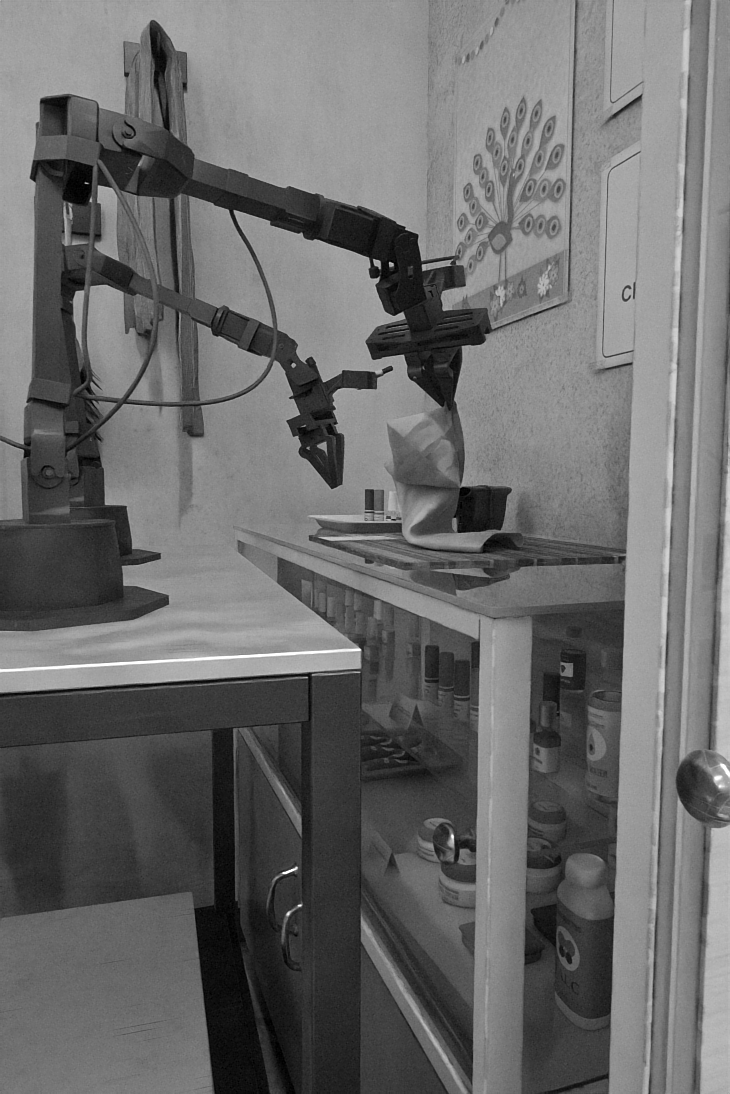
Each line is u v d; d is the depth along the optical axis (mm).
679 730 396
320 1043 568
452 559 855
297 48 1601
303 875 584
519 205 1344
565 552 945
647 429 393
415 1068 728
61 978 1107
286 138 1609
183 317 1439
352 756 555
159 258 1545
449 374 910
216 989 1236
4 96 1430
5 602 650
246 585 880
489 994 586
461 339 881
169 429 1580
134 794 1619
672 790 398
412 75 1689
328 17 1617
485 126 1451
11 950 1172
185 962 1145
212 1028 1148
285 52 1594
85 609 659
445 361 908
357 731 555
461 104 1541
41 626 613
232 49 1558
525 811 583
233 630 615
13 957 1155
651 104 384
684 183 370
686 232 372
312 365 1090
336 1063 573
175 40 1521
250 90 1577
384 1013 807
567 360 1230
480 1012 595
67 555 660
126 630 613
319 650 543
